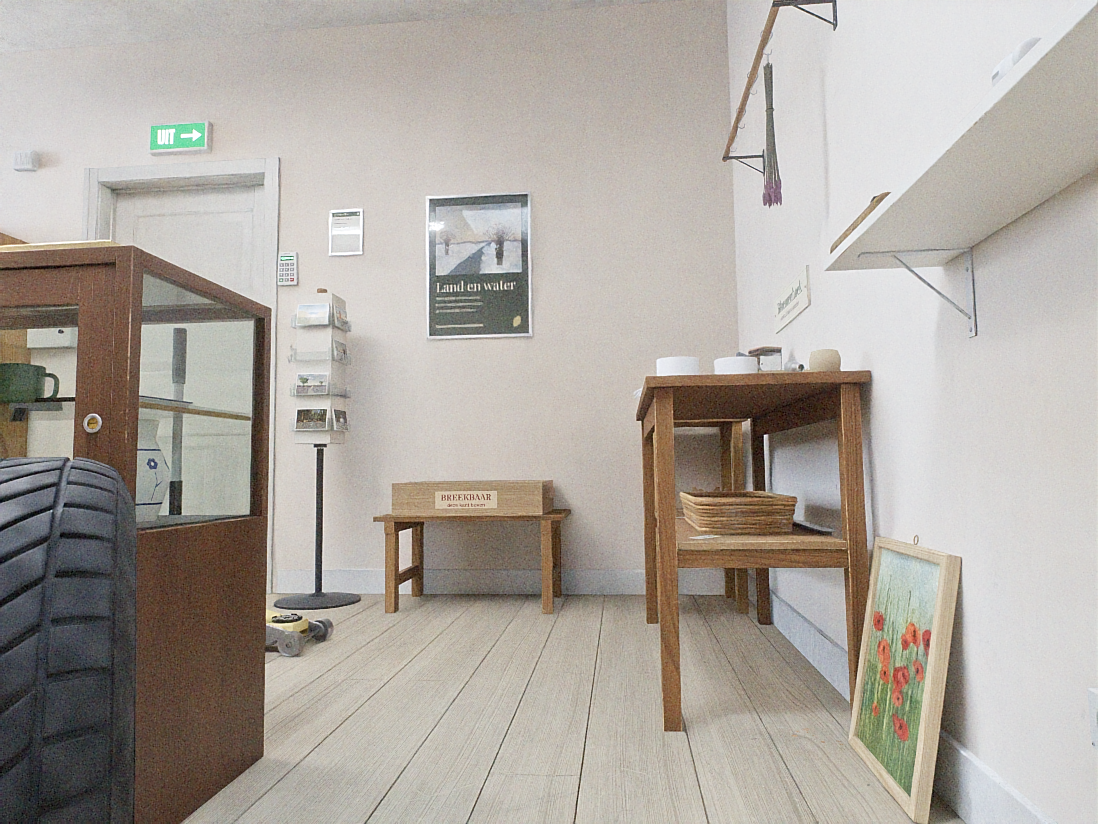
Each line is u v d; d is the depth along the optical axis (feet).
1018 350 3.331
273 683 6.595
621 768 4.623
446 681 6.581
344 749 5.004
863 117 5.337
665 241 11.377
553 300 11.481
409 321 11.691
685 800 4.167
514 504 9.658
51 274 3.733
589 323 11.393
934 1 4.119
